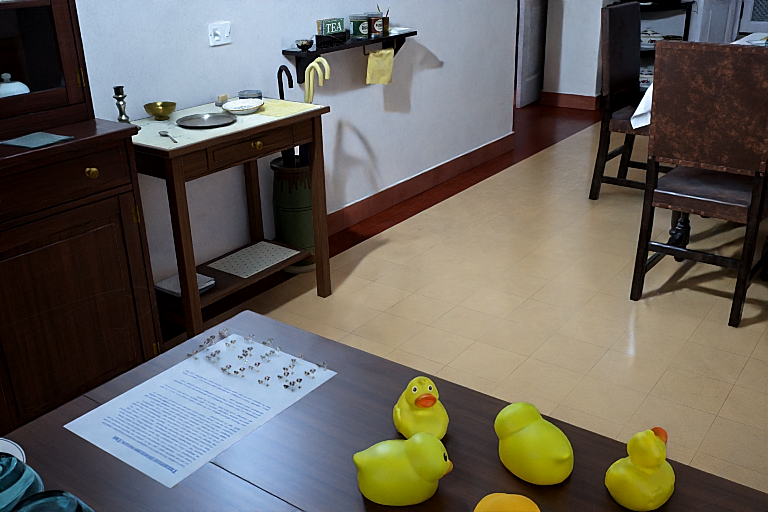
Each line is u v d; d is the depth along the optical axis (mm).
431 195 4226
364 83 3678
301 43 3128
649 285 3101
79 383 2169
